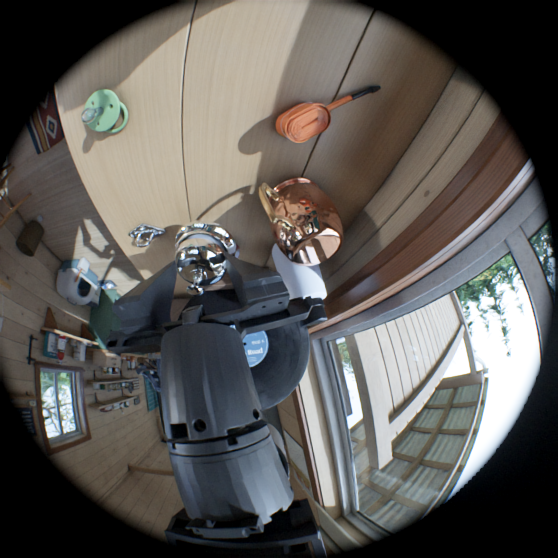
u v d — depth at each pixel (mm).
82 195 547
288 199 162
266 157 152
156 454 1392
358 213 258
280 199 172
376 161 161
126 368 1922
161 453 1490
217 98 84
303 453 439
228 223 233
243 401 60
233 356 77
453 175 87
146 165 120
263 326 111
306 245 160
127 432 1180
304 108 87
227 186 177
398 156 148
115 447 756
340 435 407
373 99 84
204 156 135
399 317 293
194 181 159
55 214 491
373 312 327
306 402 494
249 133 123
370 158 157
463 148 58
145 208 167
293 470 524
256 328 109
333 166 170
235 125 113
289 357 315
